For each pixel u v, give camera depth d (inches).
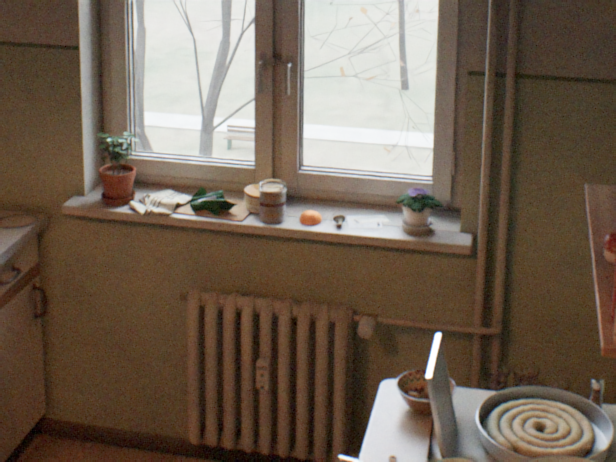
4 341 133.14
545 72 123.11
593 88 122.24
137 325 141.28
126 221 138.69
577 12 121.04
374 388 135.41
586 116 123.02
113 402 144.40
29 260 139.02
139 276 139.81
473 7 123.54
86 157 139.22
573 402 102.44
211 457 142.02
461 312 130.89
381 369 134.69
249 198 133.76
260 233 130.56
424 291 131.44
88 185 140.31
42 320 144.41
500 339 128.26
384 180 135.80
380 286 132.59
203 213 133.53
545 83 123.35
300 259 134.28
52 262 142.33
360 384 135.73
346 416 133.52
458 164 134.25
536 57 123.02
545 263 127.38
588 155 123.81
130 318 141.31
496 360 128.63
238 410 136.73
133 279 140.09
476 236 128.64
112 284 140.93
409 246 126.61
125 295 140.81
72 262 141.65
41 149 139.46
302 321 128.42
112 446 144.78
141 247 138.93
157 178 143.82
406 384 104.68
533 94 123.90
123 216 134.25
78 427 145.95
